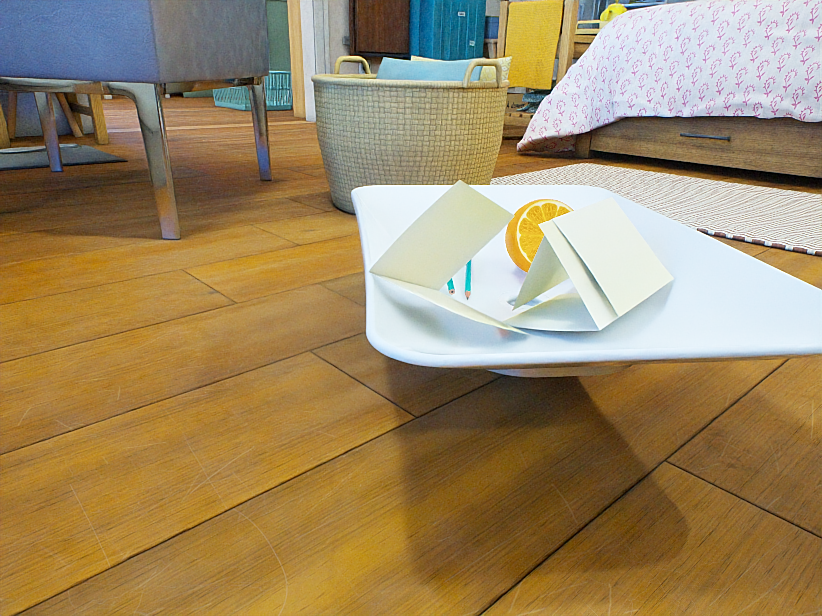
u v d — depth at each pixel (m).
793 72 1.775
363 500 0.510
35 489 0.517
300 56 3.607
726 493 0.531
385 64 1.551
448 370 0.727
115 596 0.417
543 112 2.311
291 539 0.467
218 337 0.799
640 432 0.614
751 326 0.545
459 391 0.681
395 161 1.314
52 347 0.762
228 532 0.473
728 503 0.519
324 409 0.640
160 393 0.664
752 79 1.853
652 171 2.129
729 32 1.898
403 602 0.416
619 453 0.580
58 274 1.010
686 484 0.540
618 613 0.413
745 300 0.581
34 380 0.686
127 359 0.736
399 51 3.634
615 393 0.686
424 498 0.514
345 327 0.837
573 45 2.398
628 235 0.659
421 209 0.916
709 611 0.417
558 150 2.442
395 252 0.539
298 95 3.722
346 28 3.451
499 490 0.526
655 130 2.159
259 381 0.693
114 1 1.035
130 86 1.104
